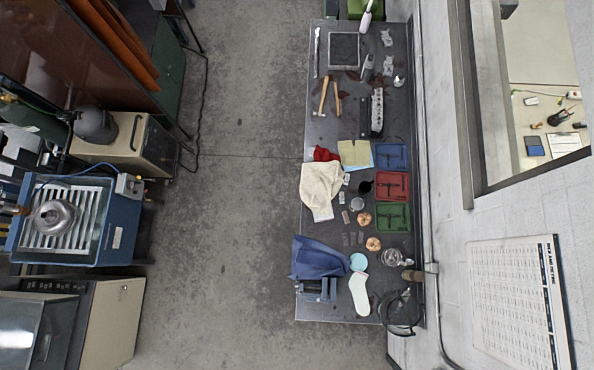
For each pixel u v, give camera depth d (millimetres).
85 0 1624
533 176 1116
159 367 2716
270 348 2749
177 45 3183
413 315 1995
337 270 1993
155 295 2863
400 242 2109
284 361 2723
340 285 2042
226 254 2951
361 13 2574
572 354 864
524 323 1057
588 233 836
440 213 1775
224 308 2832
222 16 3617
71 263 2160
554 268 940
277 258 2939
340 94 2386
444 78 1809
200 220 3031
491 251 1264
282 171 3150
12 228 1806
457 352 1509
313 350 2743
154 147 2586
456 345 1522
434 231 1847
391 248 1983
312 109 2356
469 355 1400
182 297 2857
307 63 3458
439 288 1743
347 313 2000
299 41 3529
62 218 2047
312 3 3656
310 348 2747
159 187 3115
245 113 3311
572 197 891
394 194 2187
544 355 963
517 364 1082
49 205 2072
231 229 3009
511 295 1130
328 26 2539
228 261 2935
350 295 2027
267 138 3240
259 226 3015
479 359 1320
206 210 3055
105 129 2243
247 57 3480
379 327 2787
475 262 1379
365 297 2010
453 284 1580
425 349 1901
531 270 1035
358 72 2433
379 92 2172
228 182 3125
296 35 3549
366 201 2180
